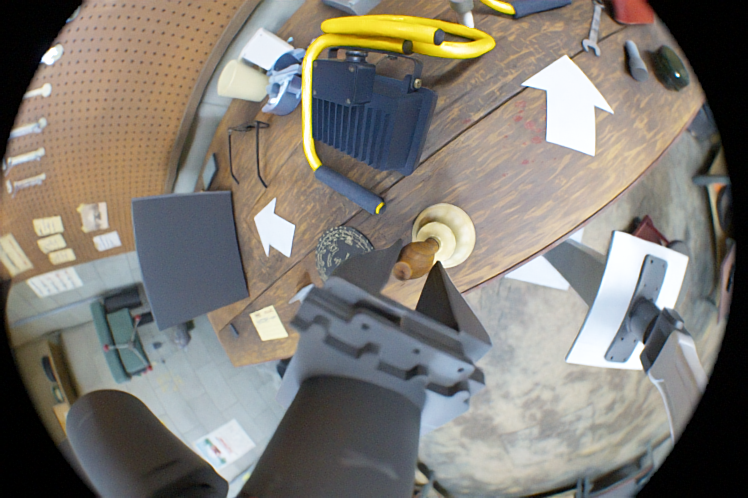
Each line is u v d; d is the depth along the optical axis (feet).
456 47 0.438
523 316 3.151
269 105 1.074
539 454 2.849
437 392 0.218
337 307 0.245
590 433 2.040
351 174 1.052
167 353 3.572
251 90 1.155
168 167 1.635
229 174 1.658
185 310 1.220
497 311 3.398
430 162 0.853
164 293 1.093
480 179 0.765
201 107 1.402
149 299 0.985
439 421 0.234
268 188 1.393
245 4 0.740
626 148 0.387
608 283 0.634
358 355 0.226
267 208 1.413
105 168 0.974
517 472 3.168
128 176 1.282
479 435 3.811
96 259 1.514
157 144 1.317
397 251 0.423
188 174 1.985
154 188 1.689
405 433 0.180
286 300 1.497
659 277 0.398
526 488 2.884
